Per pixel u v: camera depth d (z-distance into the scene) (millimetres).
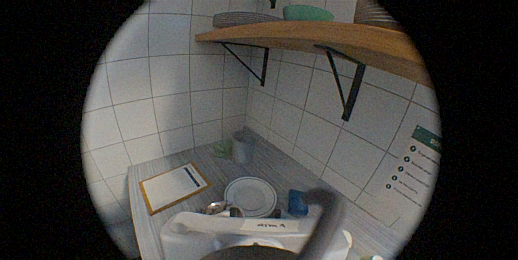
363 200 437
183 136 666
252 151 664
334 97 447
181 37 464
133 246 705
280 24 207
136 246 724
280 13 496
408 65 122
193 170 586
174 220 145
